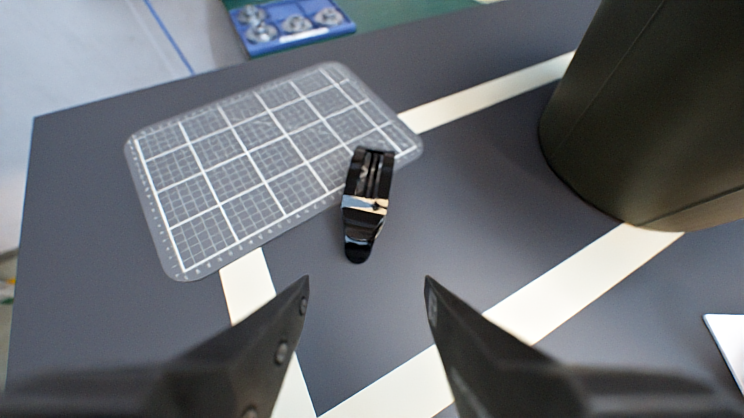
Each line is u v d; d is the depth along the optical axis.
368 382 0.207
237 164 0.302
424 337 0.225
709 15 0.157
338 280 0.245
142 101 0.351
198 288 0.237
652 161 0.222
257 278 0.243
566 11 0.520
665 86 0.189
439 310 0.101
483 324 0.083
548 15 0.508
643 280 0.256
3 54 0.688
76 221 0.264
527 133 0.348
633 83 0.207
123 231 0.260
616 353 0.224
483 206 0.291
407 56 0.422
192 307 0.229
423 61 0.417
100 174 0.292
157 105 0.348
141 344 0.214
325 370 0.210
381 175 0.247
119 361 0.207
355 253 0.249
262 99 0.357
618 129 0.230
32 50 0.708
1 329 1.012
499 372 0.065
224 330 0.078
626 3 0.203
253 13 0.560
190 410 0.052
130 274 0.240
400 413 0.198
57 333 0.215
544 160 0.326
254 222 0.268
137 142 0.313
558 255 0.266
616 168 0.248
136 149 0.308
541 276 0.254
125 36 0.777
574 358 0.221
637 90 0.206
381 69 0.403
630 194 0.254
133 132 0.324
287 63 0.402
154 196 0.278
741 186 0.197
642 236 0.280
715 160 0.192
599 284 0.252
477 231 0.275
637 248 0.272
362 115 0.349
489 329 0.080
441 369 0.213
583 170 0.278
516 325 0.232
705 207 0.227
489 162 0.321
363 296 0.239
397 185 0.300
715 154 0.190
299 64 0.402
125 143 0.315
